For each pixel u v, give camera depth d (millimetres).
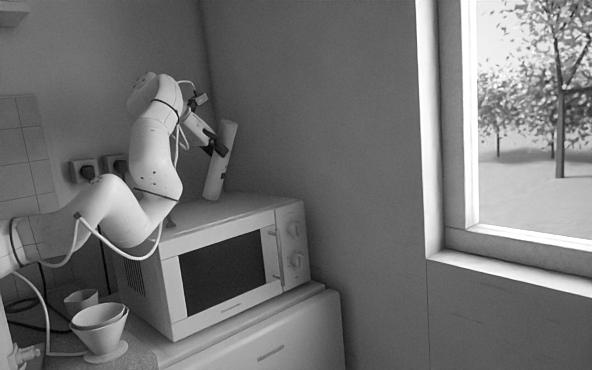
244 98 1512
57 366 932
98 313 991
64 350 994
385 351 1253
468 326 1032
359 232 1234
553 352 894
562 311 865
